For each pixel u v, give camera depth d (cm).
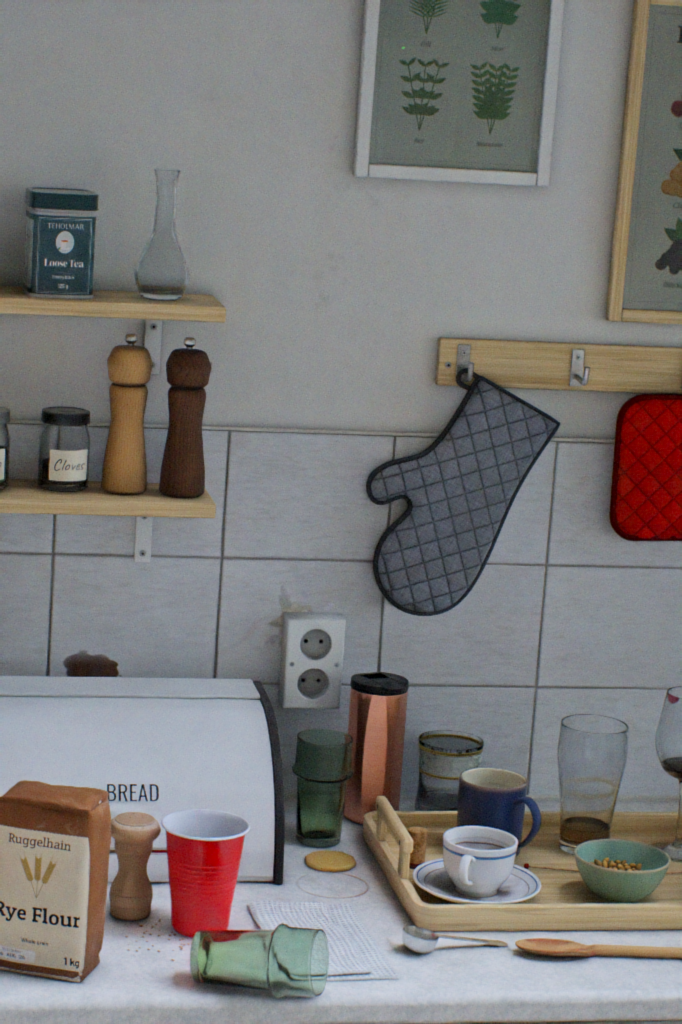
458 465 304.2
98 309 285.2
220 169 295.8
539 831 305.2
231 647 308.0
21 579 301.3
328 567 308.1
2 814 250.5
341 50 295.4
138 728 286.0
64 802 249.1
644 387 310.0
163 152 294.2
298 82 295.3
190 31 291.7
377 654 311.7
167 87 292.6
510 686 316.1
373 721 302.2
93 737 283.9
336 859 290.8
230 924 270.5
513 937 272.3
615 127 303.6
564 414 310.3
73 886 249.4
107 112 292.0
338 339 302.9
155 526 302.9
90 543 301.9
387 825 285.9
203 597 306.0
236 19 292.4
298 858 292.4
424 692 314.0
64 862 249.1
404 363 305.1
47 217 283.7
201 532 304.1
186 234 296.8
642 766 321.7
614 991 259.4
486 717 316.2
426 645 312.7
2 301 283.0
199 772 283.3
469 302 305.0
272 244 298.9
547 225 304.7
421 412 306.8
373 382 304.9
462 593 308.7
